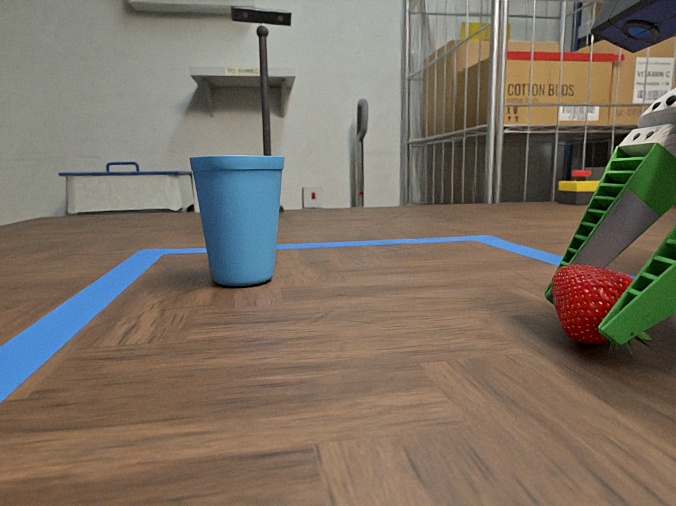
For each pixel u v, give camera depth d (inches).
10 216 73.55
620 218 9.76
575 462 5.53
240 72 66.21
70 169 73.75
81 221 35.34
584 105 49.06
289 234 26.07
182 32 72.96
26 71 70.58
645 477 5.24
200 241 23.95
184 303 12.57
